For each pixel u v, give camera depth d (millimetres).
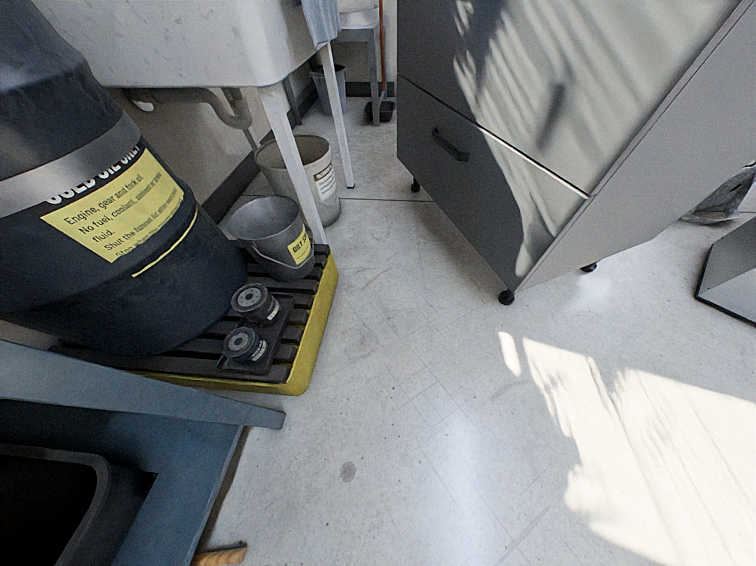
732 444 522
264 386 500
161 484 368
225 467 384
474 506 471
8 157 254
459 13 472
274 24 425
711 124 329
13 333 500
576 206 378
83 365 202
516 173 466
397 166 1271
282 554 438
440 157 700
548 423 553
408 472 505
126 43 405
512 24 382
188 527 339
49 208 290
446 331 696
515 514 463
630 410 565
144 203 376
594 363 633
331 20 516
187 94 669
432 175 779
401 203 1074
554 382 606
